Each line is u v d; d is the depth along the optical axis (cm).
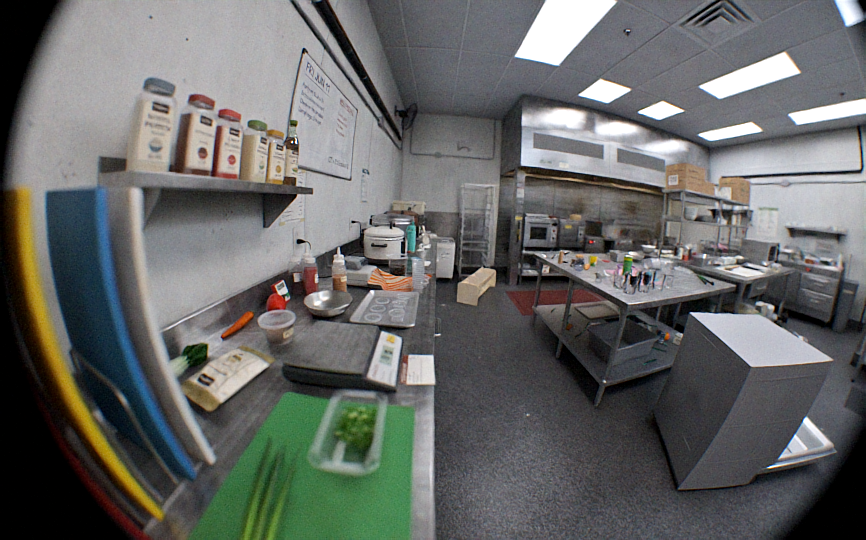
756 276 128.9
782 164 216.6
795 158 189.4
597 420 114.9
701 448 52.5
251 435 26.9
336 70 134.3
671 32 138.0
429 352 67.1
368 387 46.2
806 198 174.5
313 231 131.9
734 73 146.8
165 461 12.5
